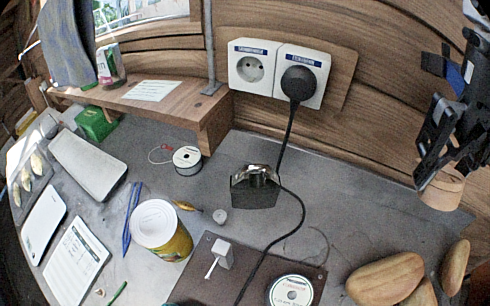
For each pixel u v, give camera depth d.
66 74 0.139
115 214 0.338
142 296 0.237
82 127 0.458
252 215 0.357
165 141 0.486
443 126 0.071
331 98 0.252
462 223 0.245
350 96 0.255
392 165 0.299
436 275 0.211
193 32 0.265
